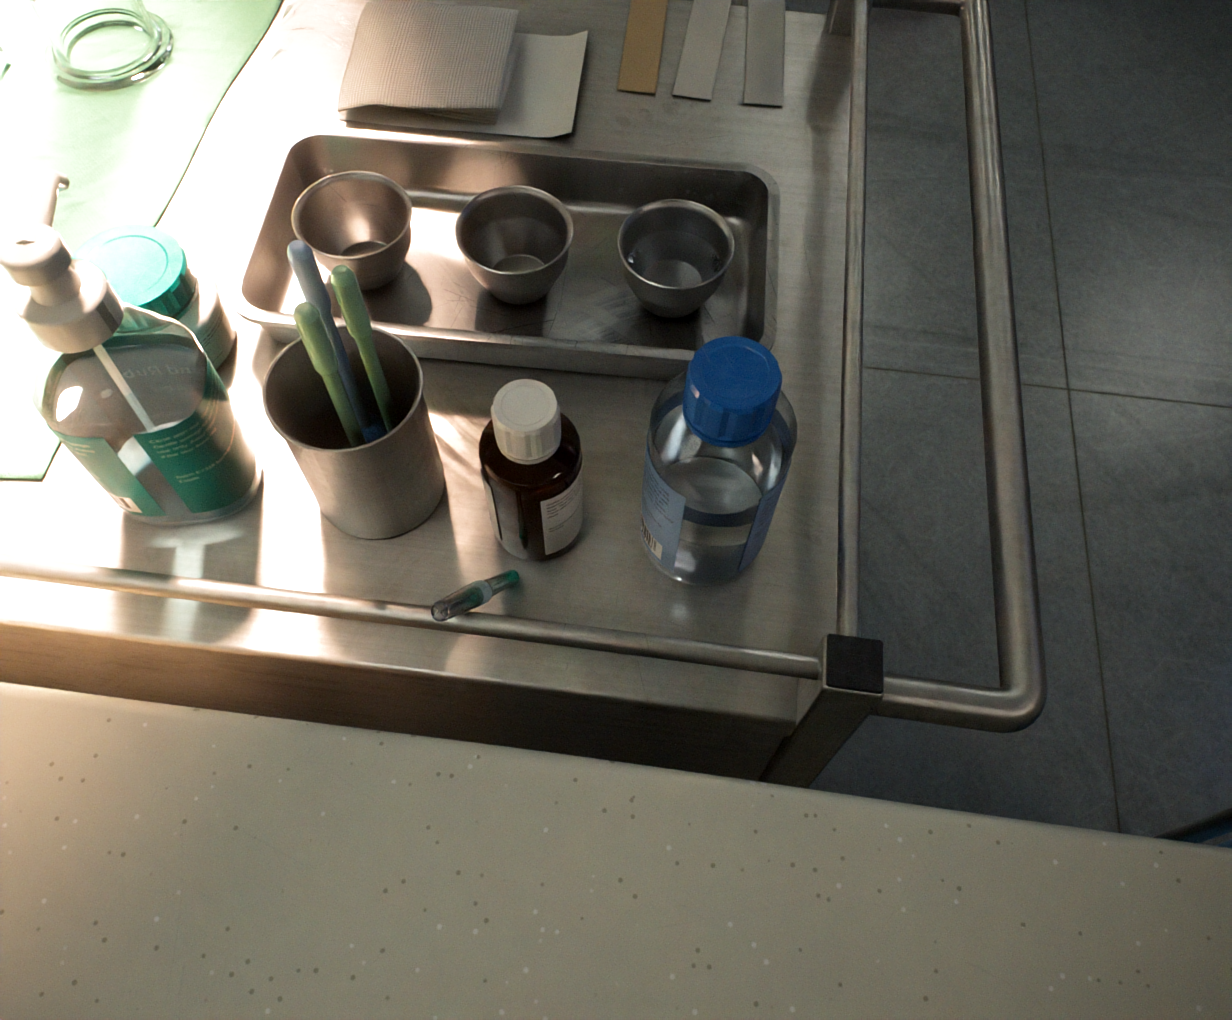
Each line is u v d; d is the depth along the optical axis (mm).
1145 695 1380
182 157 595
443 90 600
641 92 634
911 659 1398
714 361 366
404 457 427
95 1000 291
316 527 478
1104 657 1406
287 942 299
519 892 307
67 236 563
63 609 456
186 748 326
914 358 1657
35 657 504
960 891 310
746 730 460
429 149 561
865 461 1557
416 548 474
